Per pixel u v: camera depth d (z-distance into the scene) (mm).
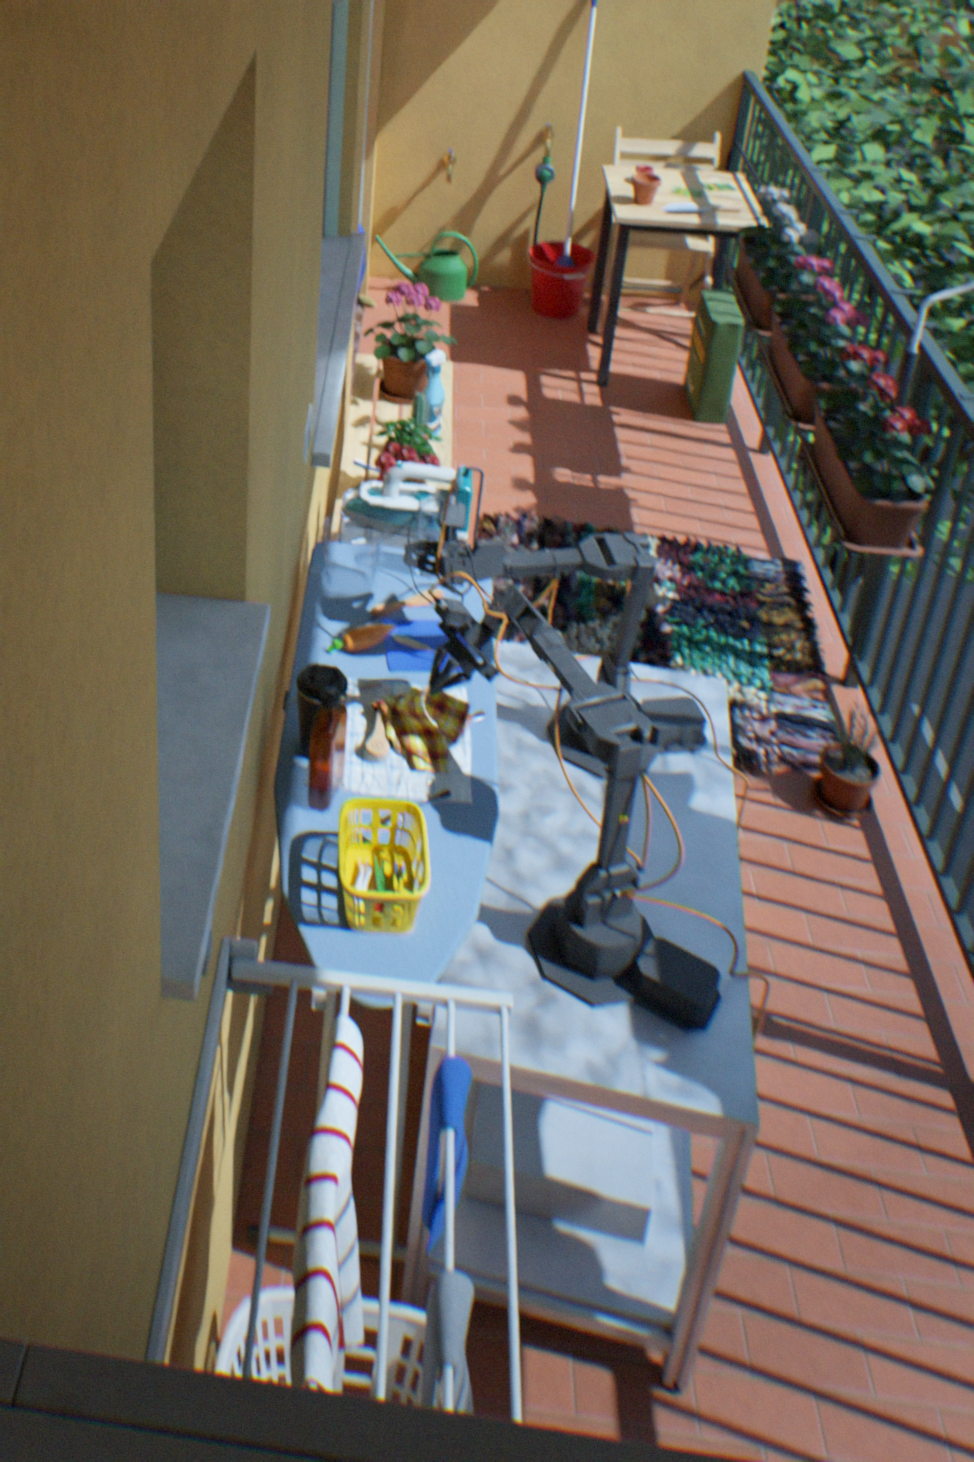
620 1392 2303
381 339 4268
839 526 3365
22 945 794
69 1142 971
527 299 6097
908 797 3352
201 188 1647
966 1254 2511
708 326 5046
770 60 11051
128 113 912
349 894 2028
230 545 1863
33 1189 869
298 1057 2833
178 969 1373
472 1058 2087
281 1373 2235
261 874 2554
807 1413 2281
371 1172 2624
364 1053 2843
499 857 2422
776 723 3703
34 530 752
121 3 867
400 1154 2519
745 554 4388
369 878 2153
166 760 1627
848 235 4121
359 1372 2322
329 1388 1458
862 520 3357
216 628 1844
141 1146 1313
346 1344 1763
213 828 1536
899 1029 2917
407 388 4322
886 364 3573
